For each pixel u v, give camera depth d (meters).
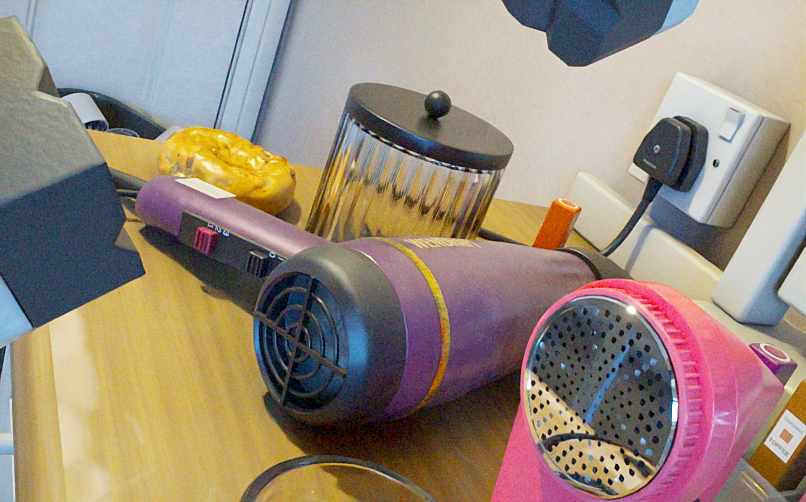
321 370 0.347
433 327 0.322
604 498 0.244
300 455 0.324
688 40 0.659
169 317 0.378
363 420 0.320
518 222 0.669
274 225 0.407
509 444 0.292
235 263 0.402
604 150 0.730
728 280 0.486
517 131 0.842
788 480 0.371
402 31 1.079
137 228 0.443
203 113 1.469
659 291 0.245
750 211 0.593
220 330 0.383
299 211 0.538
